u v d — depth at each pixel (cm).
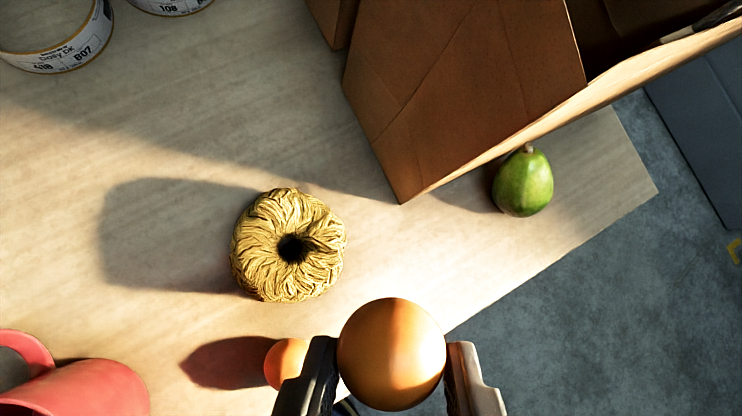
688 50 17.7
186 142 31.9
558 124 28.3
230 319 30.7
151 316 29.6
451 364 13.6
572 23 38.3
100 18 29.9
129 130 31.1
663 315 137.4
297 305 31.9
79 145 30.2
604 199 39.7
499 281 36.0
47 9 31.1
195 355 29.8
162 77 32.2
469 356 13.9
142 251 30.1
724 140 133.5
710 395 136.8
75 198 29.6
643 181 41.0
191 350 29.8
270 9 35.1
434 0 18.8
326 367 13.2
